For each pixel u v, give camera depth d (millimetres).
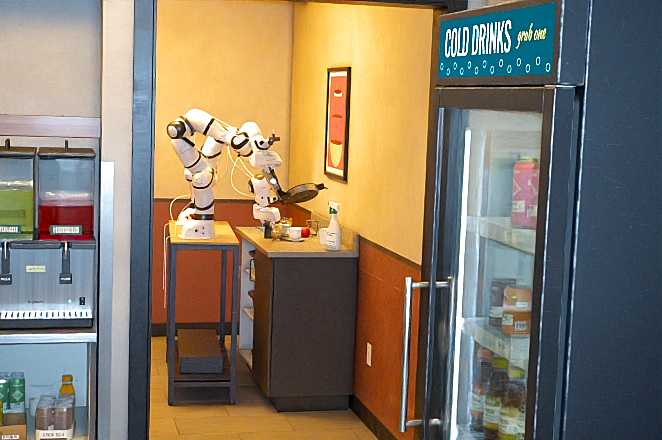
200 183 6122
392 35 5509
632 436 2192
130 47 3992
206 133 6071
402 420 2783
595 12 2064
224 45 7769
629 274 2147
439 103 2694
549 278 2109
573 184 2108
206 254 7917
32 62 4202
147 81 4007
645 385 2185
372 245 5831
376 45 5788
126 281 4090
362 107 6047
